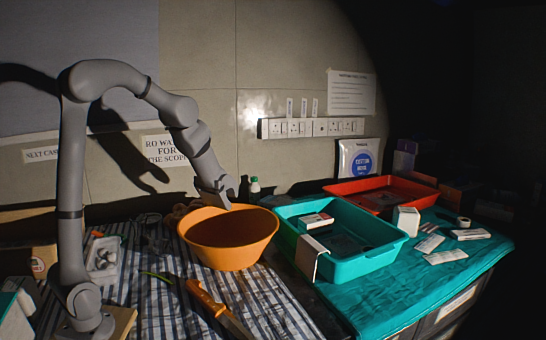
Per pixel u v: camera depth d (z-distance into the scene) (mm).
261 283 617
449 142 1628
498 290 893
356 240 797
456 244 736
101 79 364
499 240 726
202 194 723
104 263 624
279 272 662
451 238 775
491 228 814
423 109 1445
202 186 691
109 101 809
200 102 986
